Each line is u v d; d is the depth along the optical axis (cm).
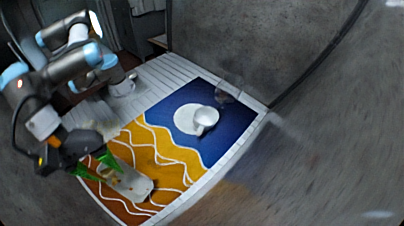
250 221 8.4
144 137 45.0
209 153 44.6
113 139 42.5
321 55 25.9
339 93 12.5
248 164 25.3
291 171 11.5
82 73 18.3
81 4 185.4
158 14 122.4
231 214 12.0
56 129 12.7
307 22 22.9
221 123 51.9
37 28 49.2
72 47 15.0
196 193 34.3
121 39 157.4
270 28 32.3
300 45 30.0
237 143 48.1
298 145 14.8
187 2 40.8
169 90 58.4
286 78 42.3
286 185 10.1
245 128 51.7
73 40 16.2
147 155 41.4
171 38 65.6
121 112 49.4
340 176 5.1
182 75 64.5
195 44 59.2
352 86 9.9
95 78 36.2
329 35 20.9
